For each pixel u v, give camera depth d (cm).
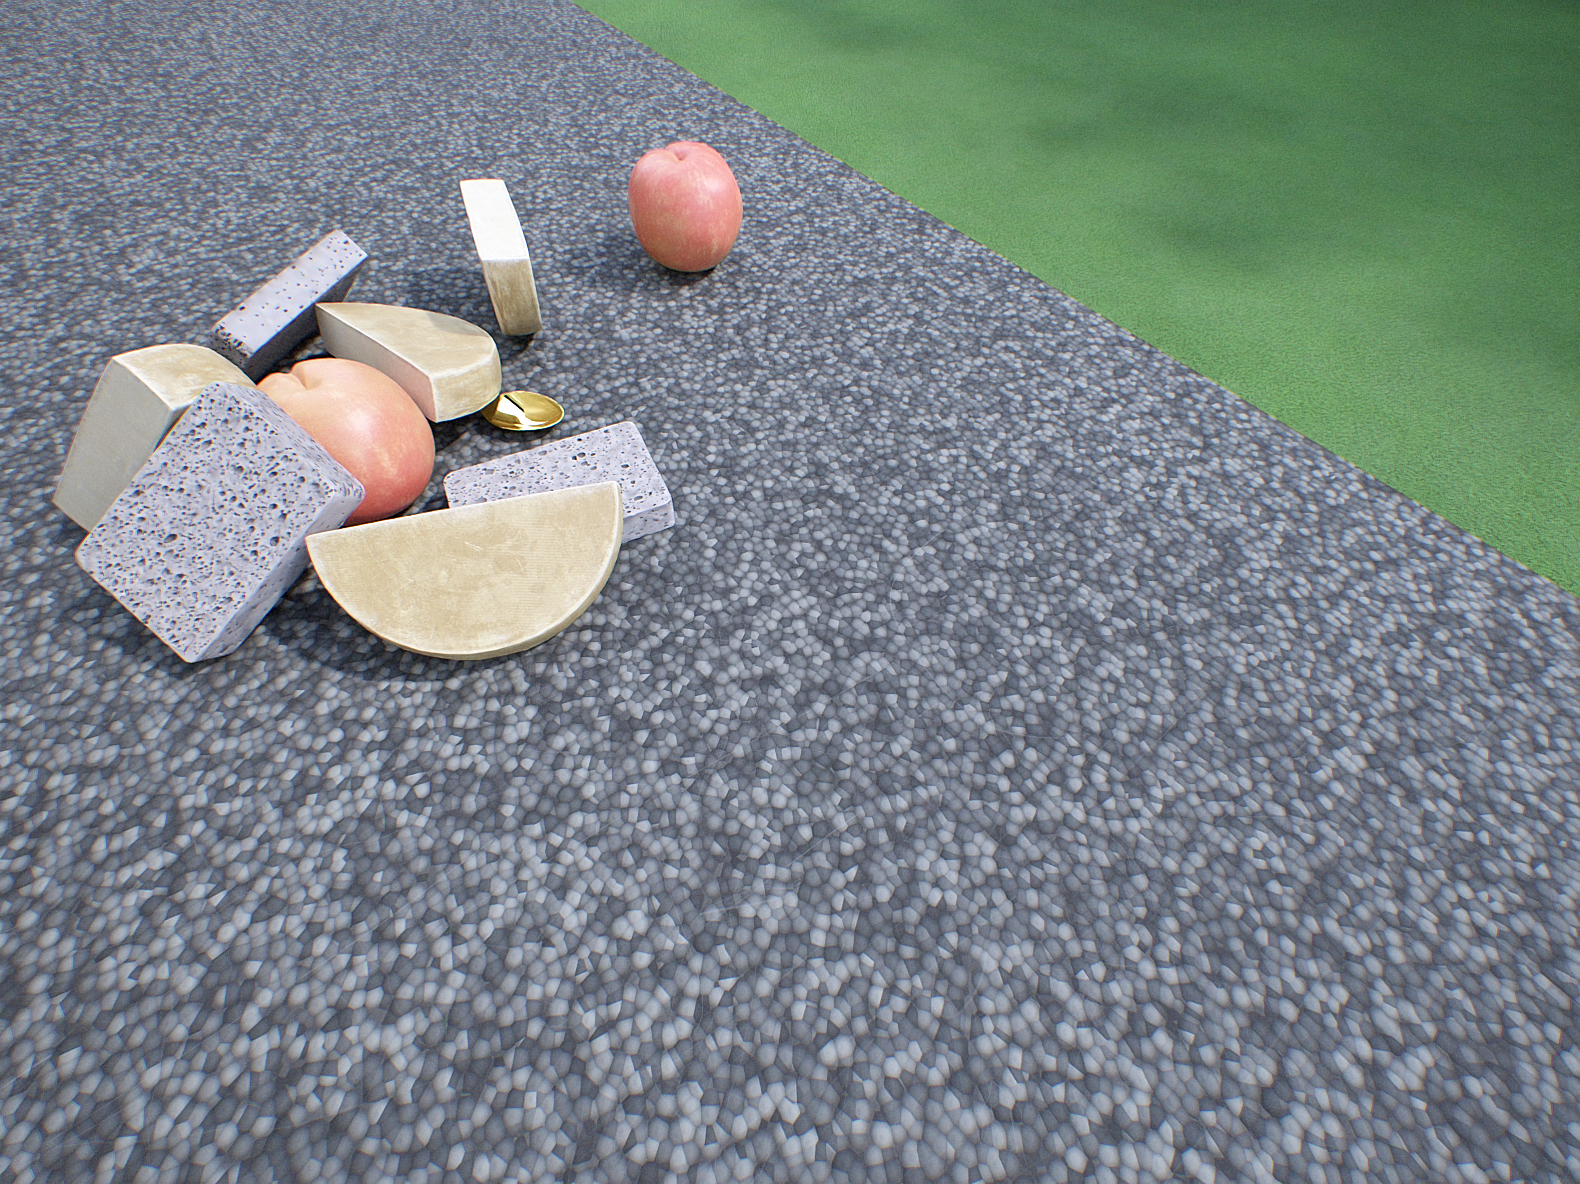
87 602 32.0
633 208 45.4
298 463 27.4
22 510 35.0
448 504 36.2
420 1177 20.8
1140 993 24.2
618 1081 22.3
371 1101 21.8
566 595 29.7
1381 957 25.2
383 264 48.9
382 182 55.6
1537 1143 22.2
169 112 61.6
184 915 24.6
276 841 26.2
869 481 38.2
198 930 24.4
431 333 38.3
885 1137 21.7
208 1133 21.2
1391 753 29.9
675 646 31.7
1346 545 36.7
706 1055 22.8
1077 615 33.5
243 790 27.2
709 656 31.5
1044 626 33.0
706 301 47.6
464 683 30.3
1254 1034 23.6
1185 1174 21.4
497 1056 22.6
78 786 27.1
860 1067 22.7
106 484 30.5
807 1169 21.2
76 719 28.7
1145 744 29.7
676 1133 21.6
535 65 70.7
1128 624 33.3
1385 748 30.0
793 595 33.6
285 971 23.7
